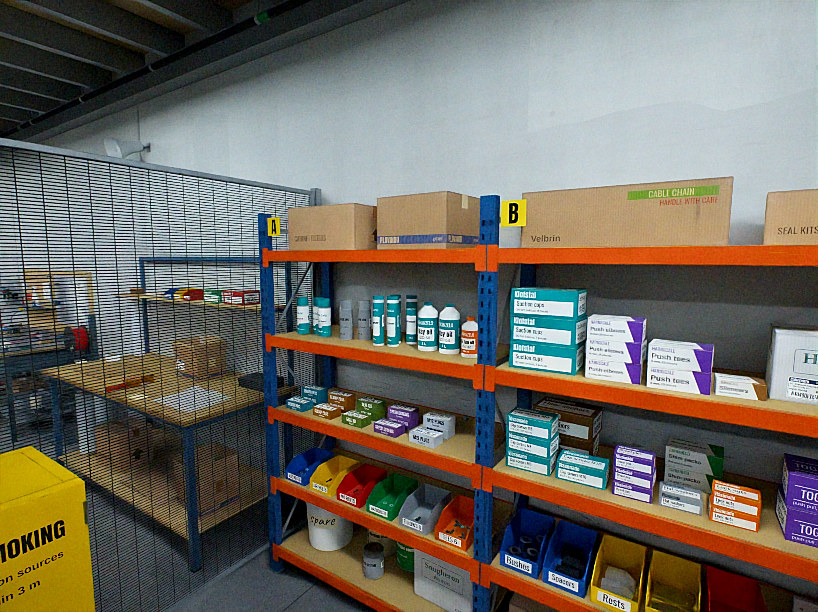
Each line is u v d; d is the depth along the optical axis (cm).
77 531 133.4
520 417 168.5
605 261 140.2
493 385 165.0
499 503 219.0
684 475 156.6
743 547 126.9
